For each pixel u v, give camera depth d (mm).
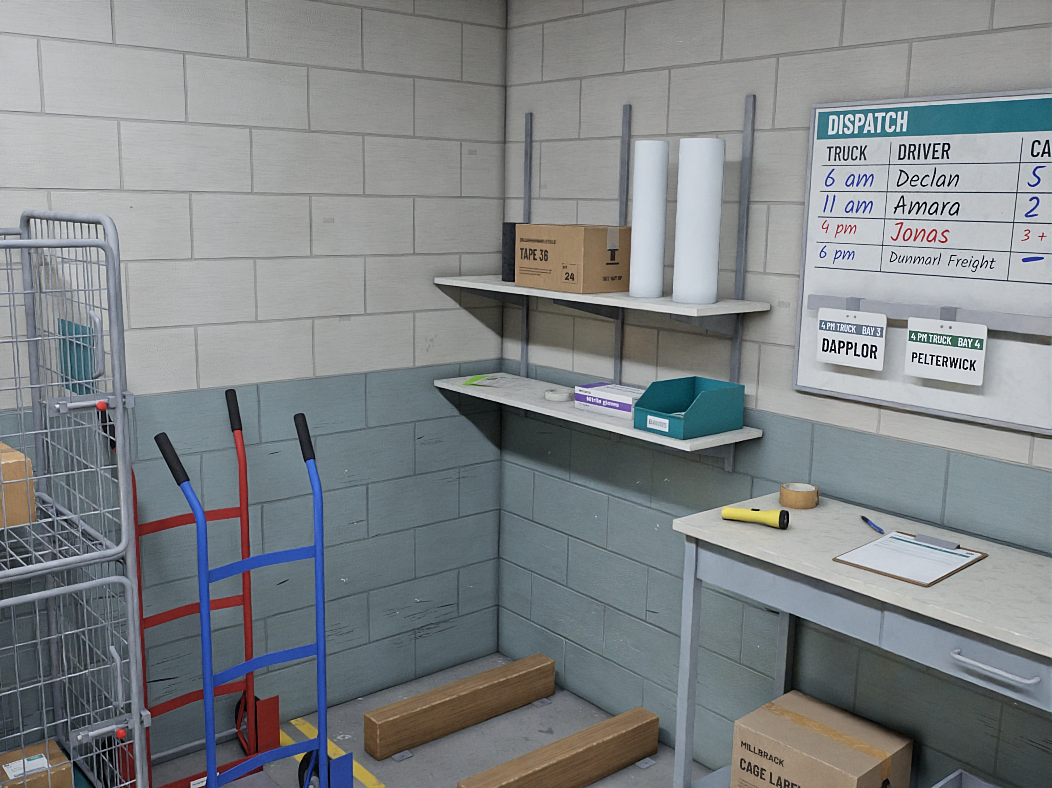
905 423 2678
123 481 2331
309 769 2955
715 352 3142
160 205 3041
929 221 2548
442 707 3492
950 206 2503
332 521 3587
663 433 2920
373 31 3393
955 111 2468
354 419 3579
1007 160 2386
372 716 3372
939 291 2547
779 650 3002
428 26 3522
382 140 3478
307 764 3036
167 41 2980
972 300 2485
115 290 2254
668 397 3082
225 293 3211
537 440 3843
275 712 3286
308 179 3328
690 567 2660
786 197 2886
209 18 3046
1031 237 2363
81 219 2376
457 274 3761
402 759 3365
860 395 2748
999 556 2414
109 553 2335
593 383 3331
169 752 3195
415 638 3901
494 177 3798
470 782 3001
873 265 2678
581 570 3729
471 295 3816
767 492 3046
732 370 3081
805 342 2864
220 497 3307
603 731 3303
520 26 3672
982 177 2435
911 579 2242
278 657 2775
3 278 2803
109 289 2249
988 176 2424
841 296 2761
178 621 3282
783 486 2801
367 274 3522
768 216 2939
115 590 3136
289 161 3277
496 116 3761
